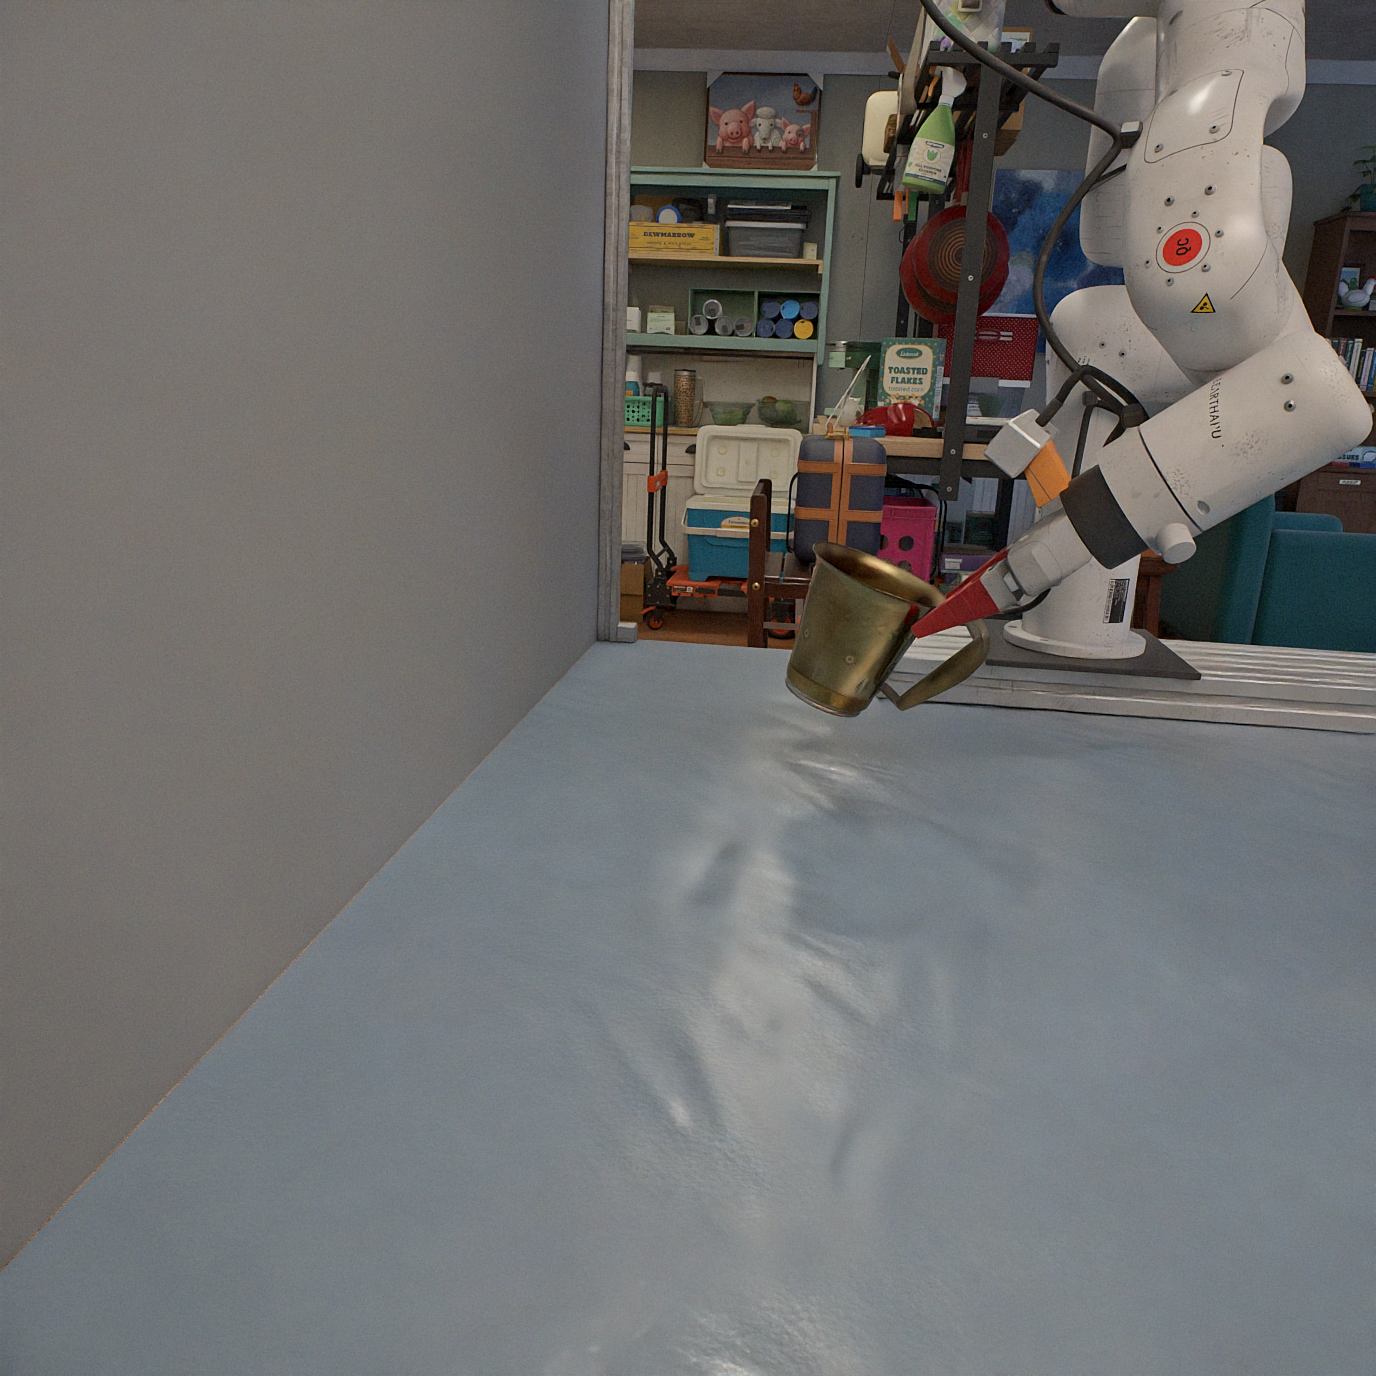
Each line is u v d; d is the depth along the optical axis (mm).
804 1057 461
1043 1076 456
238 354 432
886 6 4208
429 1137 404
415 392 615
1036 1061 466
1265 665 1007
